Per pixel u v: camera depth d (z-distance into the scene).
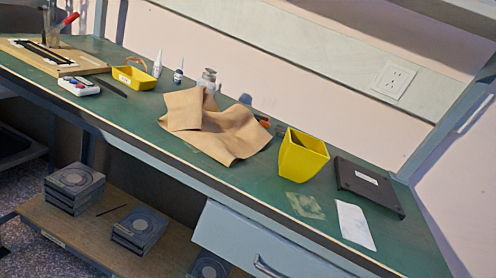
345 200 0.615
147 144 0.542
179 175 0.577
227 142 0.611
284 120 0.992
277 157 0.681
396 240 0.549
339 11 0.807
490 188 0.854
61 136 1.421
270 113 0.999
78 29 1.137
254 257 0.579
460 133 0.824
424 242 0.579
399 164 0.917
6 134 1.372
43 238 1.169
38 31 1.212
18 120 1.488
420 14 0.747
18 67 0.613
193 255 1.130
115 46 0.995
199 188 0.573
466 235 0.933
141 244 0.999
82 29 1.131
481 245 0.929
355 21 0.803
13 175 1.391
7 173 1.388
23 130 1.507
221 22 0.889
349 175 0.698
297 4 0.836
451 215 0.924
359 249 0.483
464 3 0.501
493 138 0.801
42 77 0.612
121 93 0.667
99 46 0.932
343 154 0.863
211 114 0.650
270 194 0.532
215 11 0.882
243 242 0.573
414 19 0.756
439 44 0.759
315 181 0.643
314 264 0.533
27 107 1.423
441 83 0.755
